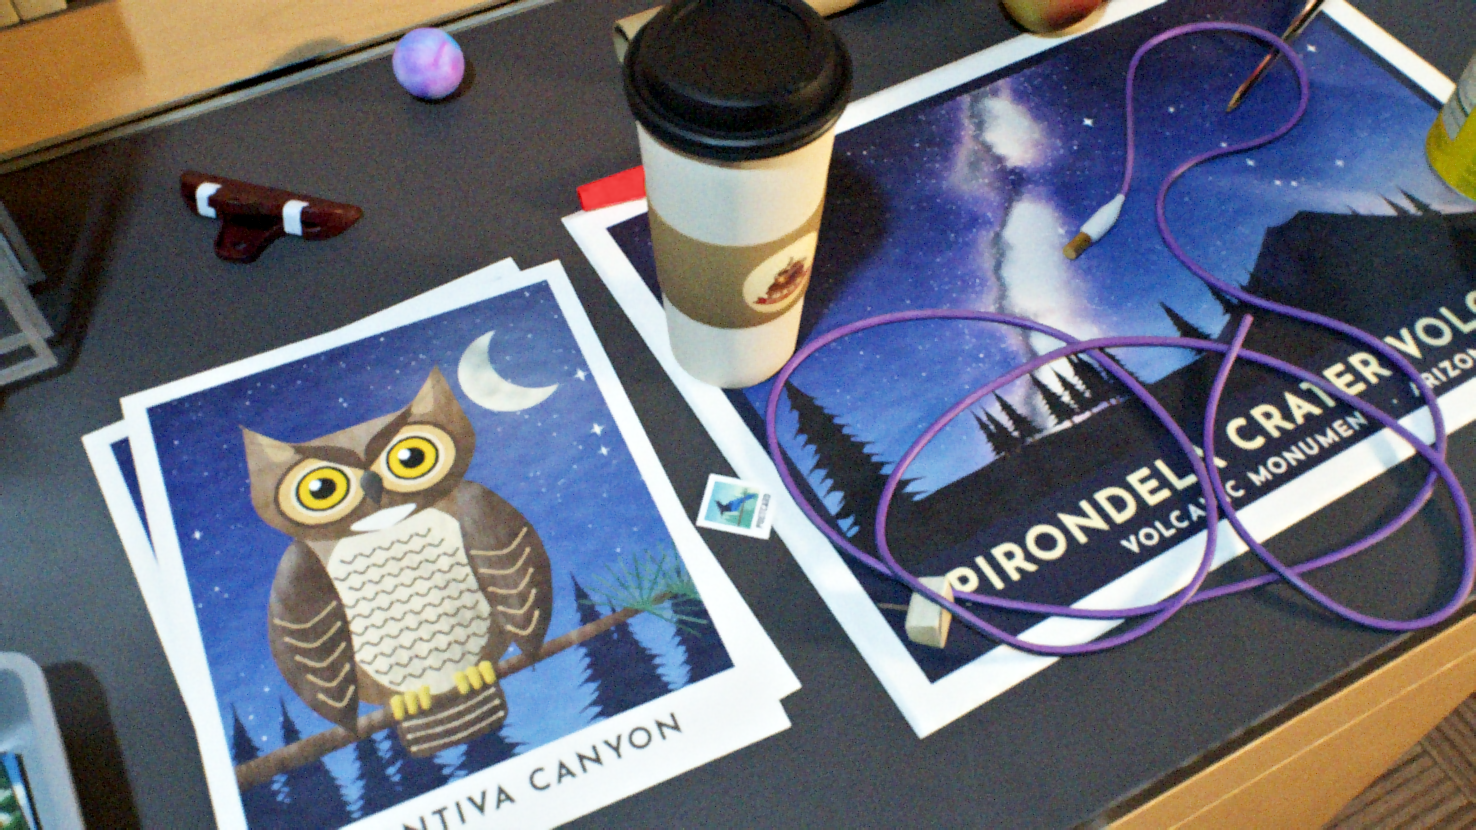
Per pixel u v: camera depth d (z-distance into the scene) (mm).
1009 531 554
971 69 721
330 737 498
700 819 483
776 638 525
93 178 666
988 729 504
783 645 523
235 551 543
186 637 521
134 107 682
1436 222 659
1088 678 517
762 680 513
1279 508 562
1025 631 528
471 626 525
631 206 659
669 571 540
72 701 506
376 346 605
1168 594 538
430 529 550
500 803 484
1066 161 681
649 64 467
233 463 568
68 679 512
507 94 706
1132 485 568
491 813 482
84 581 536
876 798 489
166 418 581
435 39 678
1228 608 535
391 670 514
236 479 563
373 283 629
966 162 680
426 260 637
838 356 606
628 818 483
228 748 495
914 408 590
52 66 645
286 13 684
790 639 525
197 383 592
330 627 524
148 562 541
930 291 629
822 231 651
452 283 628
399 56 678
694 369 591
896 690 513
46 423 580
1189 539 553
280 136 685
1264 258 644
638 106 470
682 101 460
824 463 573
